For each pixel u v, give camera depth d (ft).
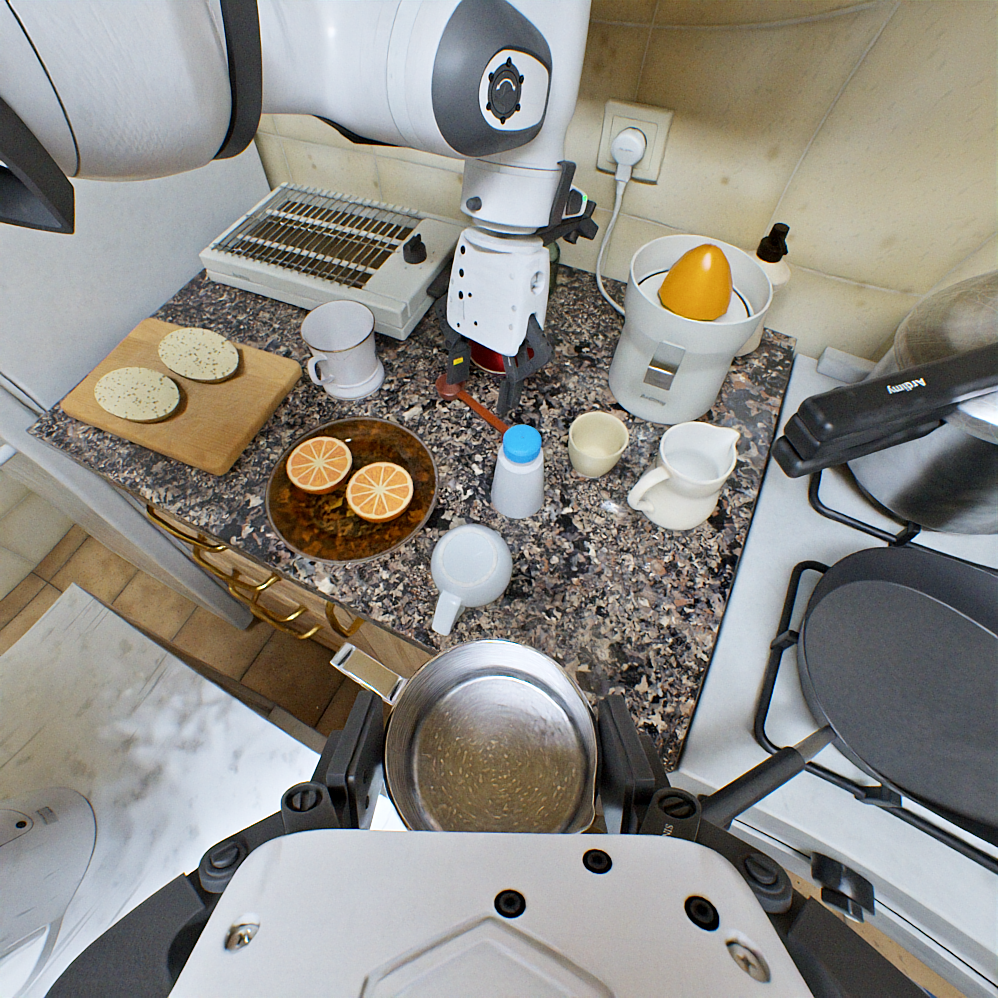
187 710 1.907
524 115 1.202
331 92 1.258
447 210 2.789
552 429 2.185
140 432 2.175
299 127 2.765
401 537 1.959
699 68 1.824
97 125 0.715
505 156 1.376
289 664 4.711
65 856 1.627
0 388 2.223
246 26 0.851
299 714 4.498
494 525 1.972
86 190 2.229
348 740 0.488
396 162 2.685
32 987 1.577
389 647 2.912
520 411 2.238
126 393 2.197
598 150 2.185
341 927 0.277
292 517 2.017
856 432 1.371
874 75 1.718
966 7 1.641
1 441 2.439
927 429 1.509
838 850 1.456
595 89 2.002
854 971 0.337
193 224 2.713
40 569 5.249
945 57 1.683
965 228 1.886
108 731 1.872
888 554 1.604
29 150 0.681
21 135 0.675
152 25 0.703
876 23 1.670
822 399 1.340
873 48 1.692
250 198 2.971
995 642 1.576
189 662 2.929
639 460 2.095
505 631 1.772
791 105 1.799
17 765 1.831
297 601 3.196
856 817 1.485
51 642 2.045
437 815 0.643
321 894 0.297
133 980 0.330
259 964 0.263
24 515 4.964
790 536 1.936
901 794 1.303
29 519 5.022
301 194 2.776
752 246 2.197
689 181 2.112
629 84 1.940
